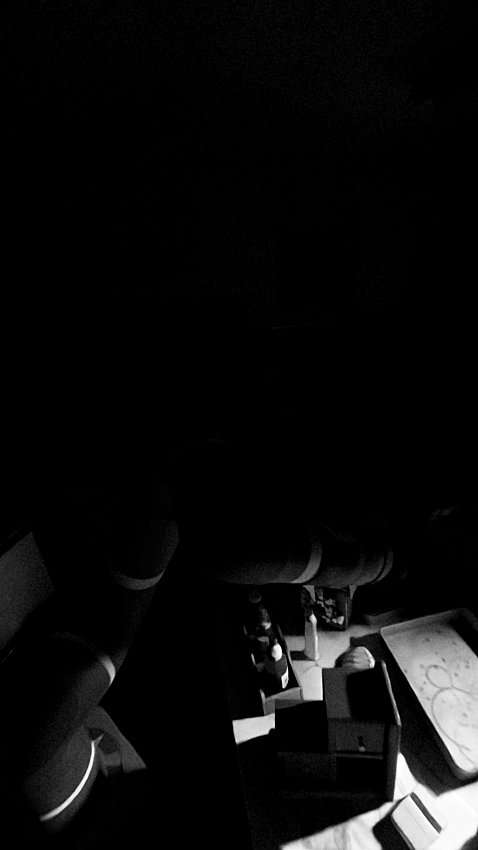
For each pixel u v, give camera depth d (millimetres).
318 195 2777
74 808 627
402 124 2224
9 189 2327
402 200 2941
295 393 3156
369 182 2831
